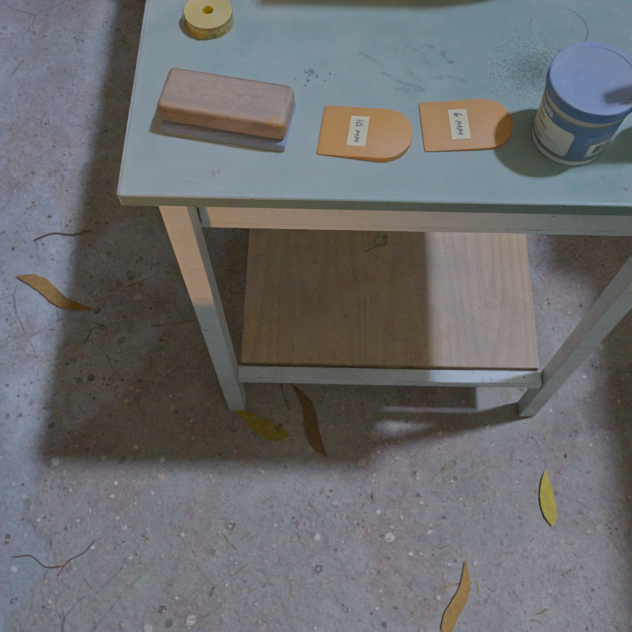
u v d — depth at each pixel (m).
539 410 1.396
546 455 1.404
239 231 1.590
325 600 1.298
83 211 1.605
